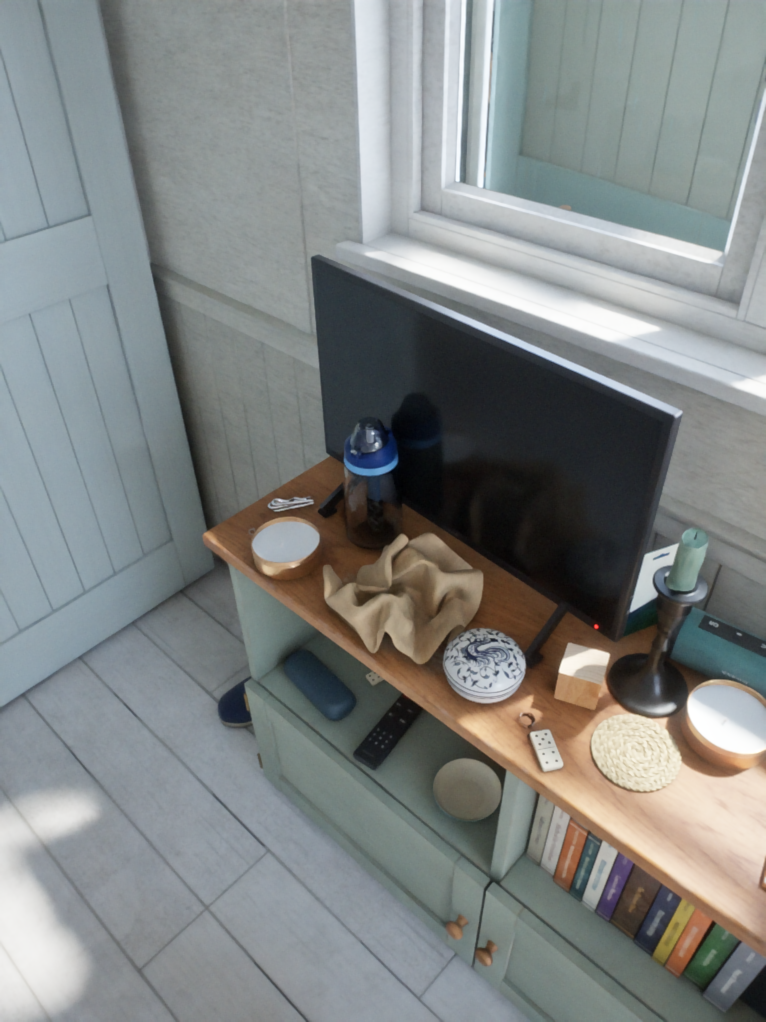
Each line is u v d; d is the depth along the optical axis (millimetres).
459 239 1151
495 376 881
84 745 1737
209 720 1785
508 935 1127
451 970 1364
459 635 958
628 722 896
